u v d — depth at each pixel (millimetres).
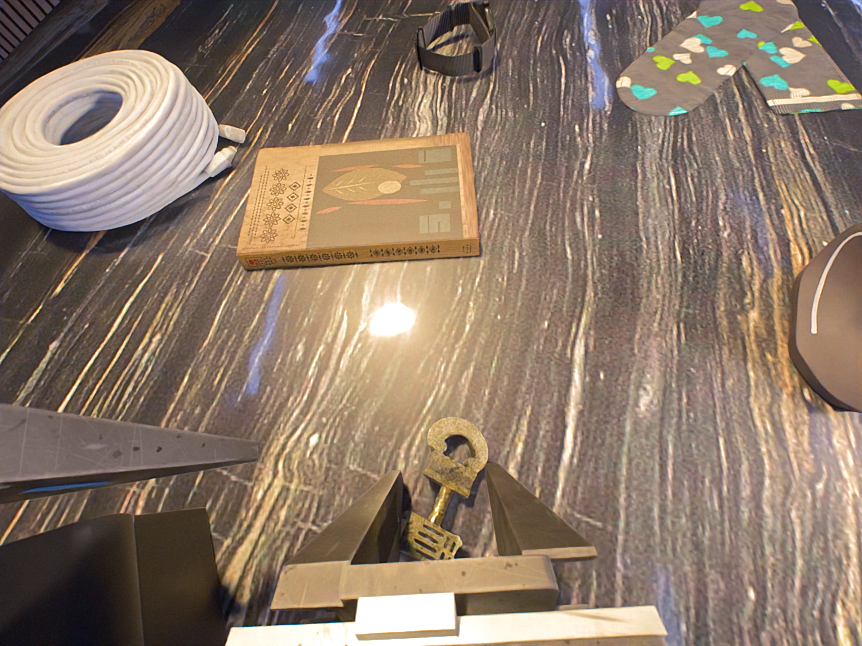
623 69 320
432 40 351
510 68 334
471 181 259
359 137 312
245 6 424
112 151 247
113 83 286
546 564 83
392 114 321
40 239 293
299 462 203
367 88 339
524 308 231
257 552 186
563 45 342
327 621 97
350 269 255
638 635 73
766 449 186
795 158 263
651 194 261
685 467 186
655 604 164
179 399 225
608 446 193
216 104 349
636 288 231
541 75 326
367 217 253
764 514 175
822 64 299
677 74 309
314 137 317
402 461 199
